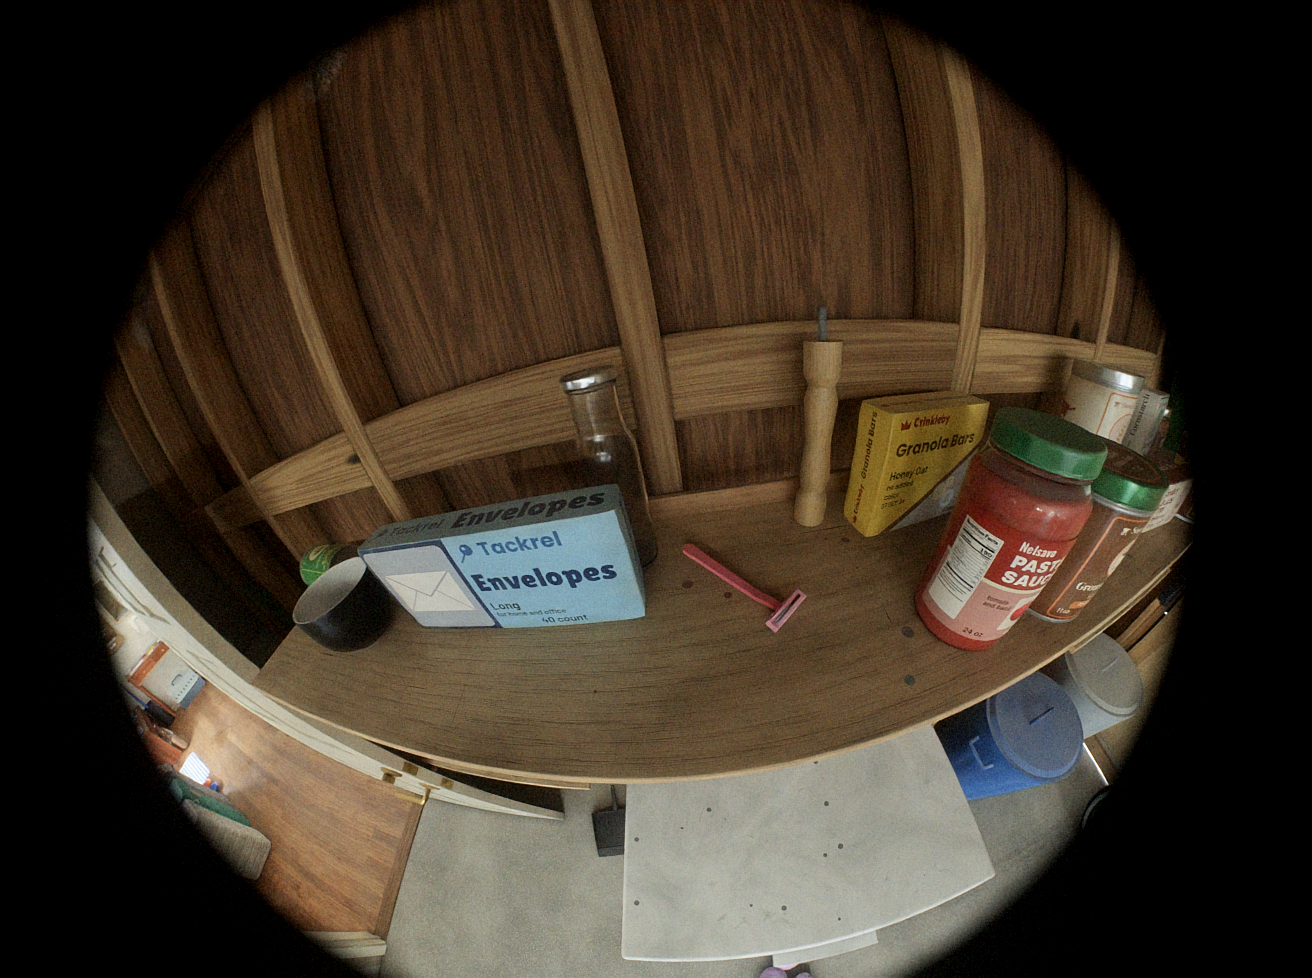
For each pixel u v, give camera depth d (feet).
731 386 0.970
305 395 1.196
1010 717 1.860
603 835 3.306
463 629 0.883
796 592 0.754
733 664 0.664
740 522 1.109
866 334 0.842
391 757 1.566
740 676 0.634
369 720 0.603
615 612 0.816
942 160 0.505
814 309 1.050
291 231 0.568
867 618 0.667
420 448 1.090
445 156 0.702
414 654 0.807
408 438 1.065
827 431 0.828
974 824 1.030
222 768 2.961
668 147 0.740
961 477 0.797
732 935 1.004
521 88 0.578
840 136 0.643
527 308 1.074
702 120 0.673
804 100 0.579
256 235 0.677
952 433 0.701
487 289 1.022
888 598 0.694
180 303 0.592
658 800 2.017
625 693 0.651
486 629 0.874
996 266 0.792
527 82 0.565
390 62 0.394
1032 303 0.834
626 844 1.725
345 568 0.921
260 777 3.201
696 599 0.855
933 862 0.965
